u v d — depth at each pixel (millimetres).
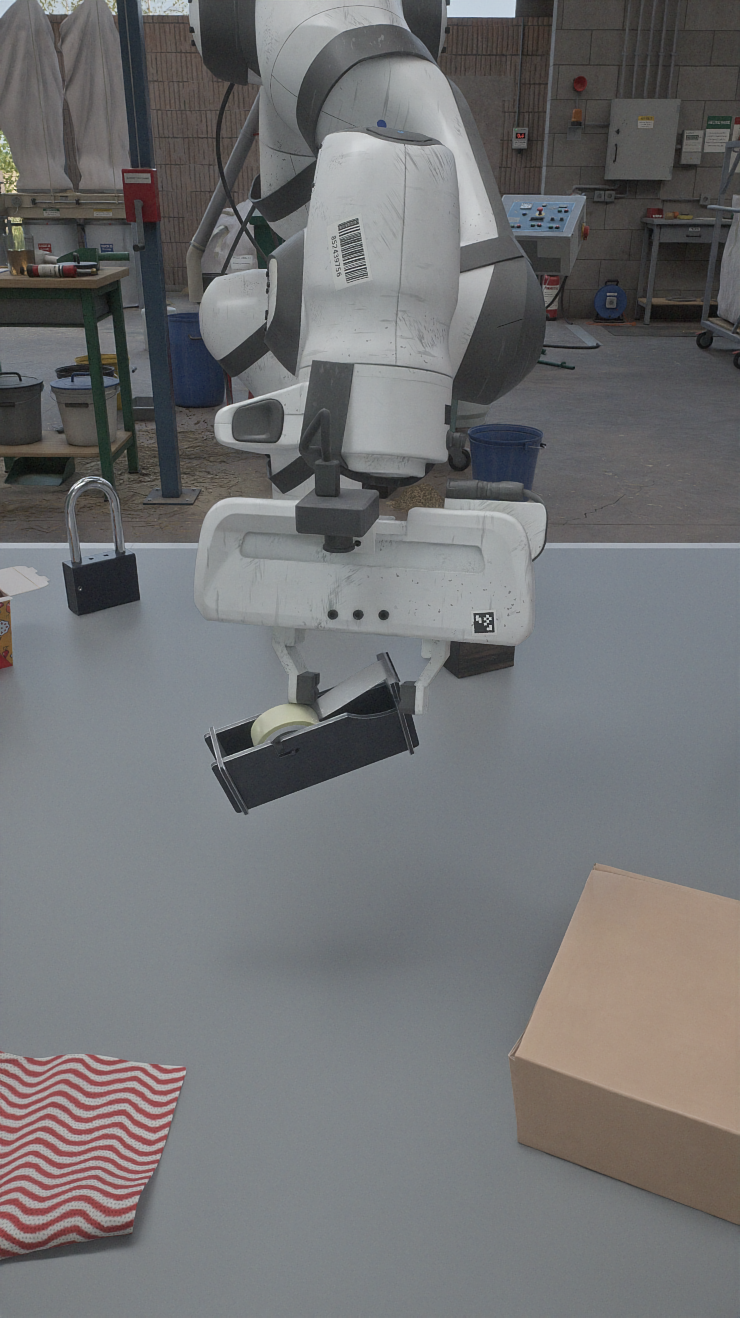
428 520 561
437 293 538
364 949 698
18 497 4065
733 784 889
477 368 639
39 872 772
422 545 566
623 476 4401
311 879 766
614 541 3622
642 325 8788
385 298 528
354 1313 475
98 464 4517
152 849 799
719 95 8400
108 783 885
